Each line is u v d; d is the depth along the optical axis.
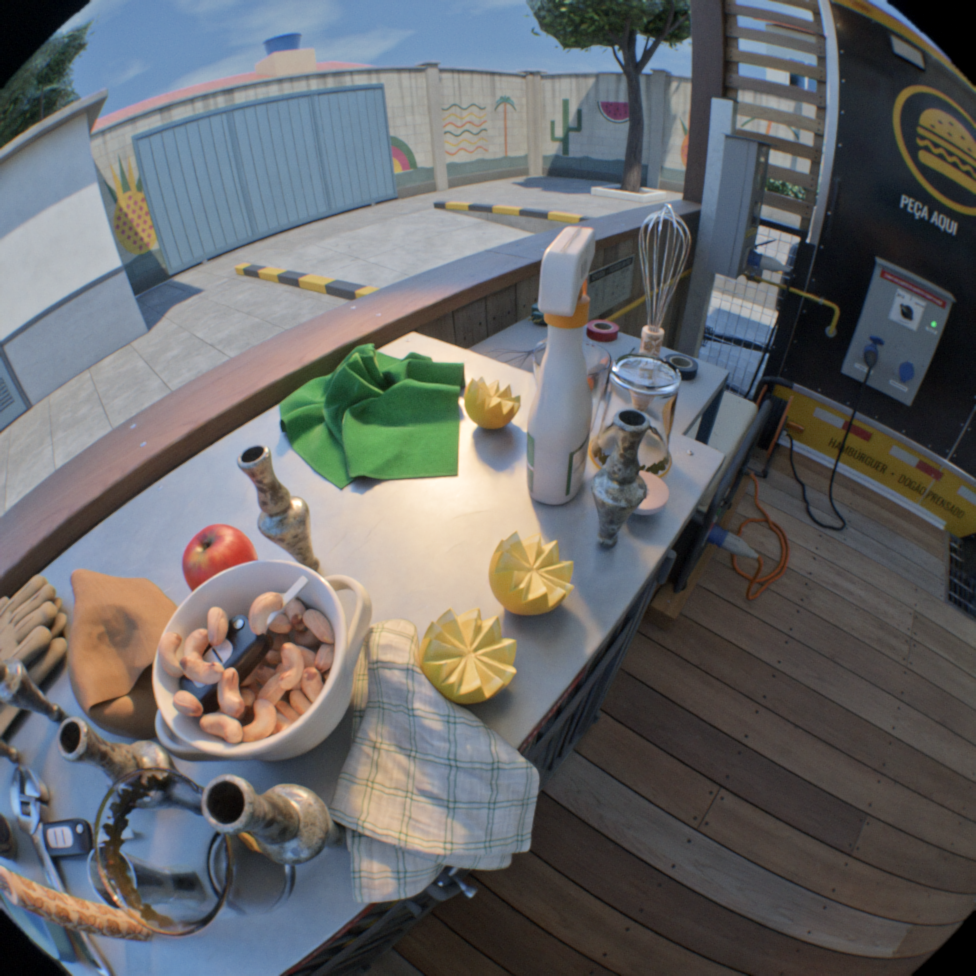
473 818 0.231
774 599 1.385
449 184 8.452
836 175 1.137
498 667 0.272
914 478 1.554
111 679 0.239
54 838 0.167
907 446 1.517
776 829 0.871
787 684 1.166
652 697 1.198
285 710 0.251
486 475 0.446
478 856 0.230
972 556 1.350
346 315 0.723
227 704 0.214
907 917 0.478
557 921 0.791
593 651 0.310
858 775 0.914
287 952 0.165
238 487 0.454
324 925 0.182
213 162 4.873
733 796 0.963
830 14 0.590
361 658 0.311
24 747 0.227
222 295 4.225
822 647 1.232
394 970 0.700
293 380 0.601
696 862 0.854
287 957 0.163
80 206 2.517
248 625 0.253
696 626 1.347
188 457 0.521
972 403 1.178
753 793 0.957
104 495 0.442
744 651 1.266
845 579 1.404
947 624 1.182
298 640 0.291
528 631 0.325
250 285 4.333
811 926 0.630
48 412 2.833
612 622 0.325
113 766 0.158
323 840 0.170
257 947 0.164
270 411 0.557
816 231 1.338
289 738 0.205
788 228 1.419
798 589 1.401
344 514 0.417
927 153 0.772
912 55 0.409
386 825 0.222
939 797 0.752
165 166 4.354
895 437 1.537
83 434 2.456
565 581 0.328
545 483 0.391
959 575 1.365
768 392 1.752
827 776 0.940
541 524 0.397
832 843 0.794
